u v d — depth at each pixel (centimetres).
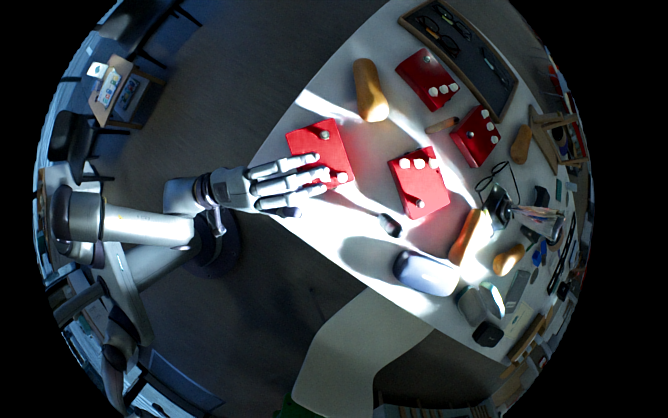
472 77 38.1
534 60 82.3
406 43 39.3
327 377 68.5
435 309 47.3
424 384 136.8
